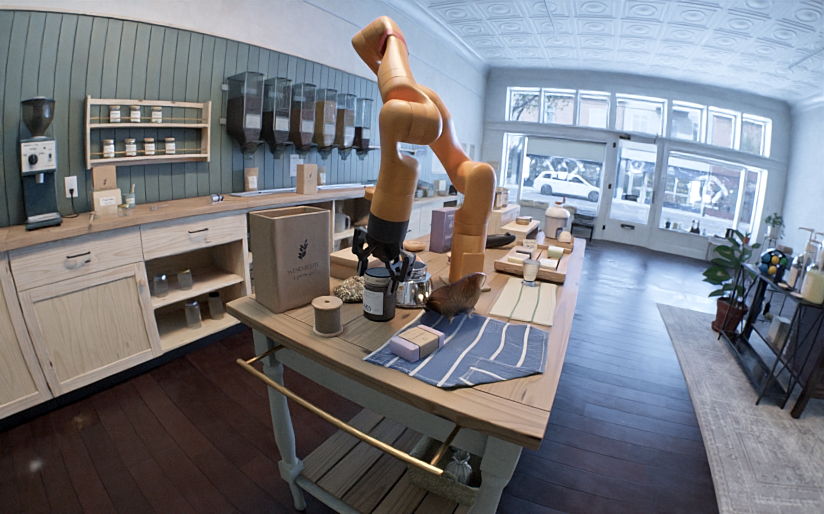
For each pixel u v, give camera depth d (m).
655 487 0.993
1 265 0.792
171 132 1.812
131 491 0.826
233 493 0.966
